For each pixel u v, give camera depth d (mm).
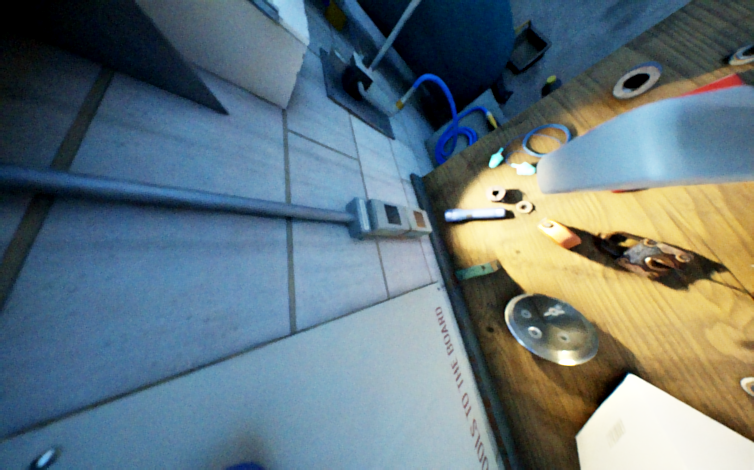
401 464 241
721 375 266
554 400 393
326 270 292
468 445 338
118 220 166
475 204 549
